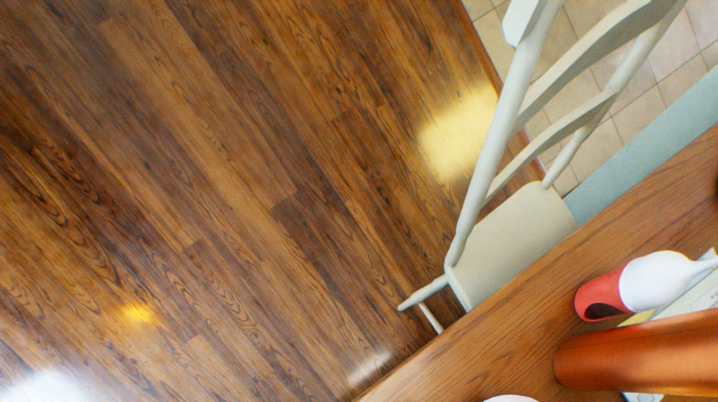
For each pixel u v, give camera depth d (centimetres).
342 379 102.4
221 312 92.5
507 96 27.0
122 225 84.8
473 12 97.8
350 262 98.7
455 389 31.1
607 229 32.6
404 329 104.9
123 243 85.3
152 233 86.5
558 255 31.8
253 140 89.0
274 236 93.1
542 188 62.3
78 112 80.0
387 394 29.6
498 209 61.0
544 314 32.2
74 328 85.2
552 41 104.2
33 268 81.7
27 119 78.0
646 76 113.2
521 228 62.3
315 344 99.3
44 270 82.3
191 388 93.1
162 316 89.3
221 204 89.2
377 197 98.1
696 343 19.1
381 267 100.9
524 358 32.3
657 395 35.6
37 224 80.9
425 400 30.5
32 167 79.3
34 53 76.8
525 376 32.6
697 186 34.4
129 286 86.8
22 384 84.2
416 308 105.0
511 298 31.2
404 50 94.8
